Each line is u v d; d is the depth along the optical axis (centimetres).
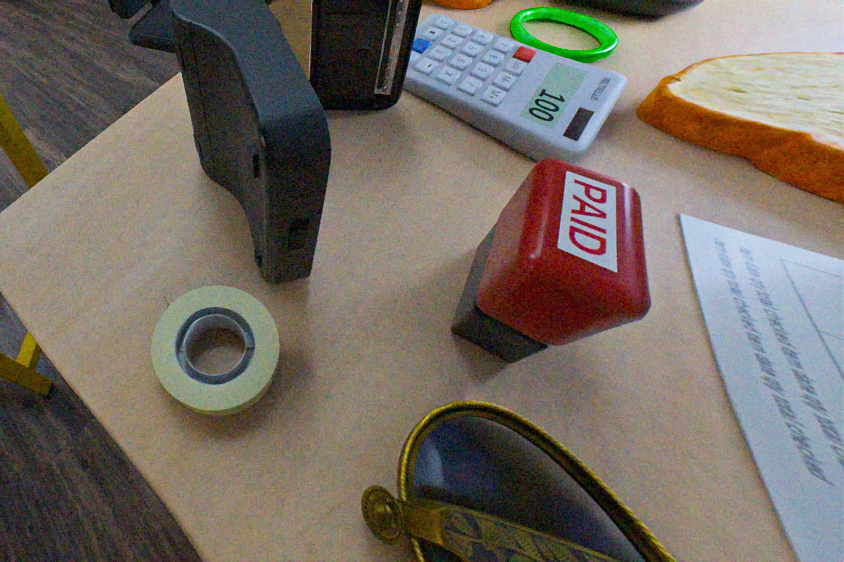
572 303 10.8
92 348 18.6
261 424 15.2
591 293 10.3
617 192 12.0
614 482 12.7
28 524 64.3
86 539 61.9
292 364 16.8
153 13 96.8
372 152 24.6
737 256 16.9
